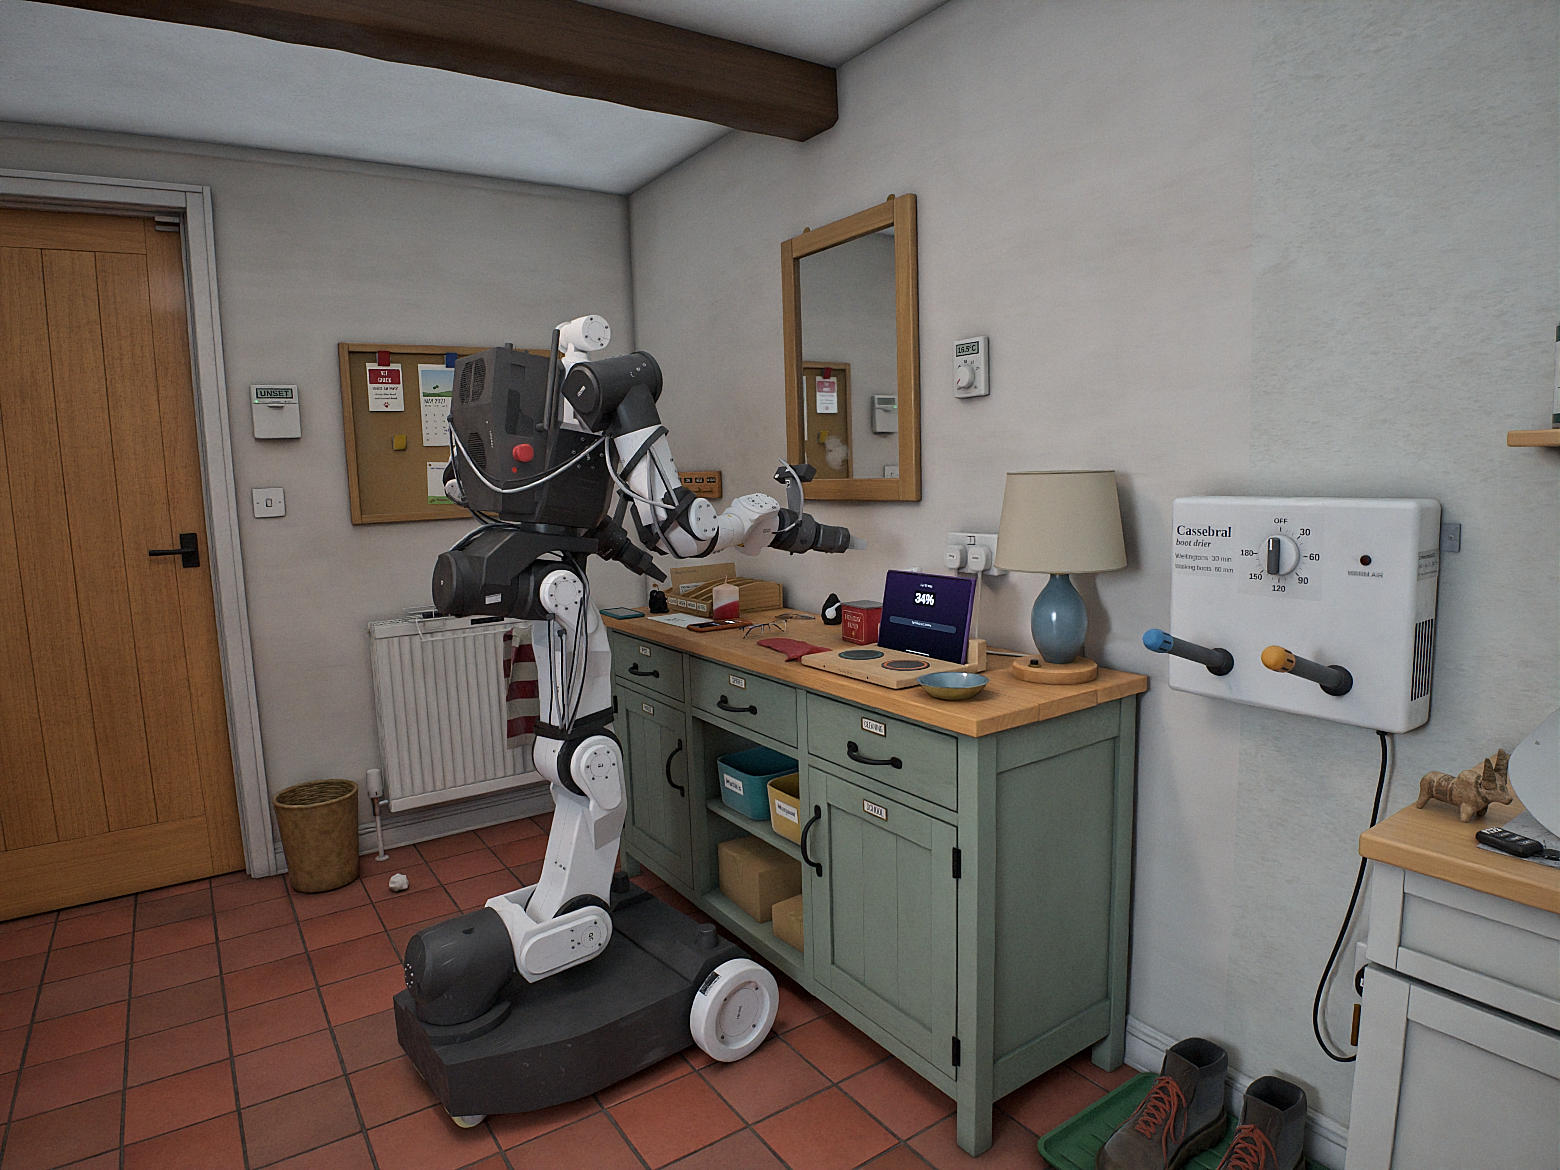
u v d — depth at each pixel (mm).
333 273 2747
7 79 2026
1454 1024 929
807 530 1930
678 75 2017
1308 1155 1483
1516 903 874
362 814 2934
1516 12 1113
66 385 2450
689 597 2592
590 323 1760
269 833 2761
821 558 2504
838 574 2447
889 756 1640
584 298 3203
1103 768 1669
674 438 3139
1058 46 1707
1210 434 1541
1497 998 893
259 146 2583
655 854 2527
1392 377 1295
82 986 2143
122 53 1955
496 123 2519
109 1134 1630
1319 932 1458
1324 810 1437
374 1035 1953
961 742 1485
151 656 2623
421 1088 1775
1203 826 1621
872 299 2208
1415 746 1315
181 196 2490
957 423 2032
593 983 1846
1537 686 1179
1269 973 1537
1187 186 1526
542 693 1854
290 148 2615
